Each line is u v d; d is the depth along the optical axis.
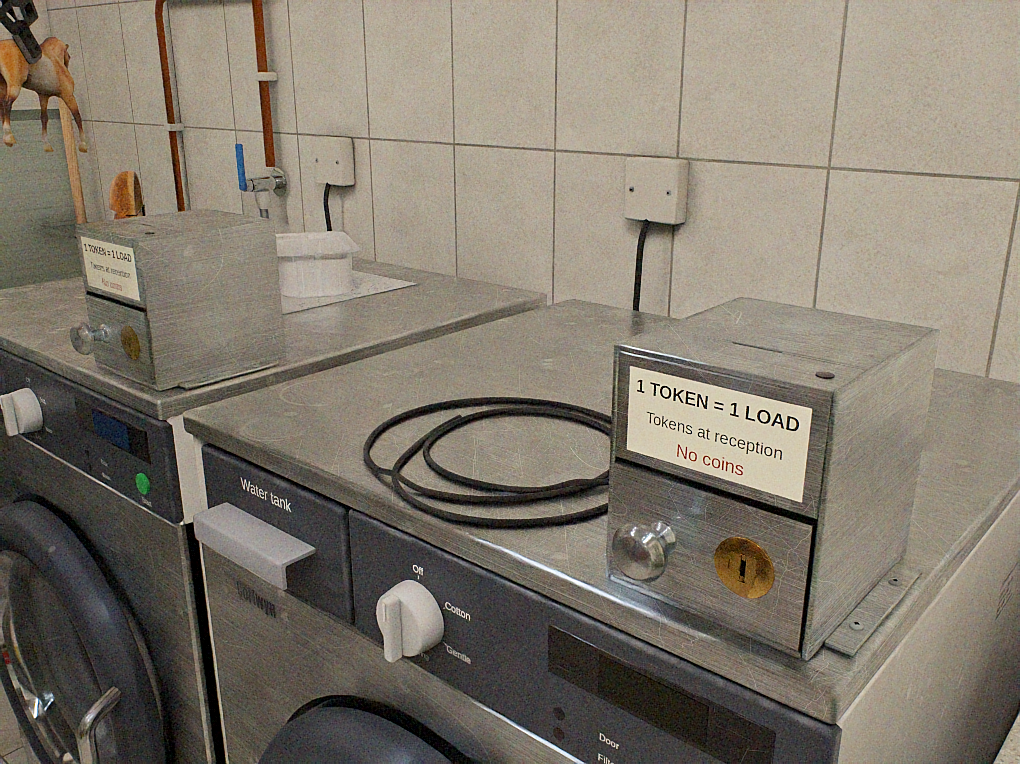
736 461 0.476
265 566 0.736
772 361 0.477
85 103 2.167
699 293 1.198
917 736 0.619
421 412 0.834
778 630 0.483
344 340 1.061
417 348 1.029
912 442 0.541
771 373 0.458
